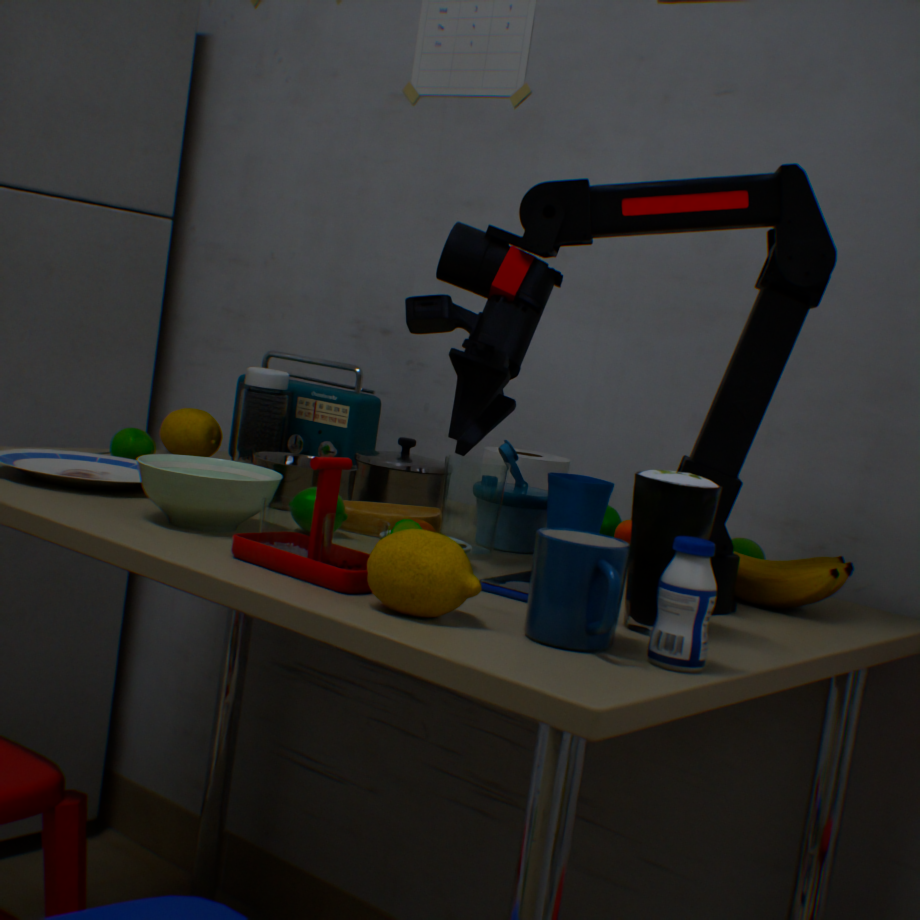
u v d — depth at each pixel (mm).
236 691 2094
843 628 1392
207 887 2122
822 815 1488
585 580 1101
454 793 1946
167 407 2353
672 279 1739
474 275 1365
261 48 2220
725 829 1680
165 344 2359
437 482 1738
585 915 1805
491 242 1368
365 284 2069
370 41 2071
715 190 1330
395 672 2019
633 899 1760
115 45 2126
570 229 1347
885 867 1554
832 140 1608
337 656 2093
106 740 2356
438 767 1966
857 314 1585
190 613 2308
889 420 1560
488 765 1909
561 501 1487
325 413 1900
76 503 1455
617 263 1790
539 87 1873
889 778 1553
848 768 1486
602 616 1085
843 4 1602
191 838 2294
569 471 1832
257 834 2197
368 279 2066
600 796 1794
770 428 1651
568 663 1069
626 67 1786
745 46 1680
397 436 2024
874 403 1571
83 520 1364
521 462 1674
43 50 2032
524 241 1347
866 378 1577
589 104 1822
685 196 1335
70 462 1676
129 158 2183
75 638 2266
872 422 1572
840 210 1600
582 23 1831
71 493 1513
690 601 1085
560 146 1850
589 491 1476
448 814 1953
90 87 2105
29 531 1373
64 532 1336
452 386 1960
